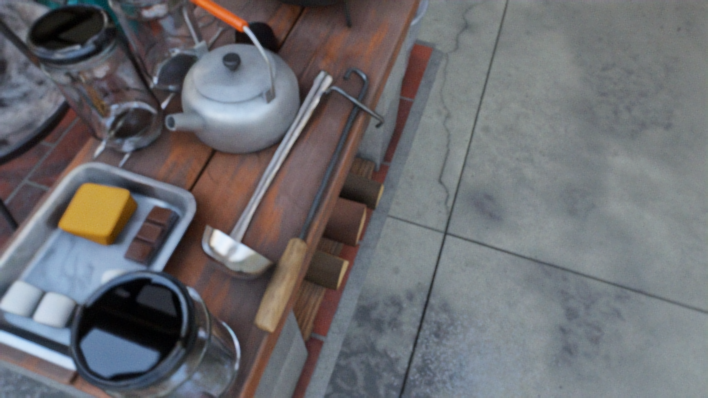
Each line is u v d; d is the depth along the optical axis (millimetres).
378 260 1012
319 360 893
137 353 297
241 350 455
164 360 295
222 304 478
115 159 570
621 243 1039
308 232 522
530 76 1305
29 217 528
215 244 437
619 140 1191
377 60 664
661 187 1118
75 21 459
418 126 1205
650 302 970
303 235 504
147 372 291
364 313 952
